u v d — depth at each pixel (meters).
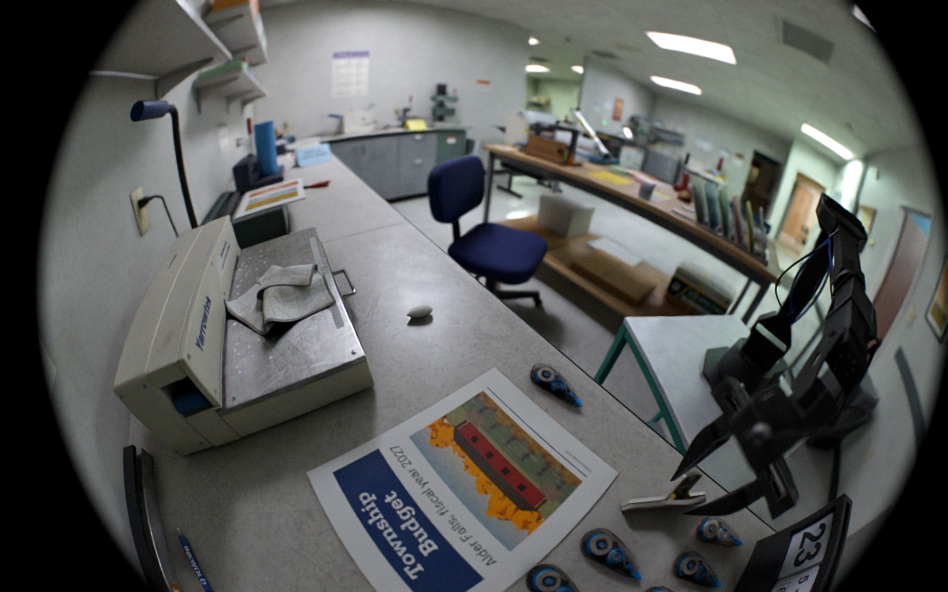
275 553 0.132
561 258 2.080
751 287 2.605
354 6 1.970
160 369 0.125
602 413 0.333
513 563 0.180
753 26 0.934
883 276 0.782
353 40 2.279
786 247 4.914
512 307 1.912
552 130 3.778
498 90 3.918
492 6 2.533
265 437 0.238
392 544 0.182
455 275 0.558
